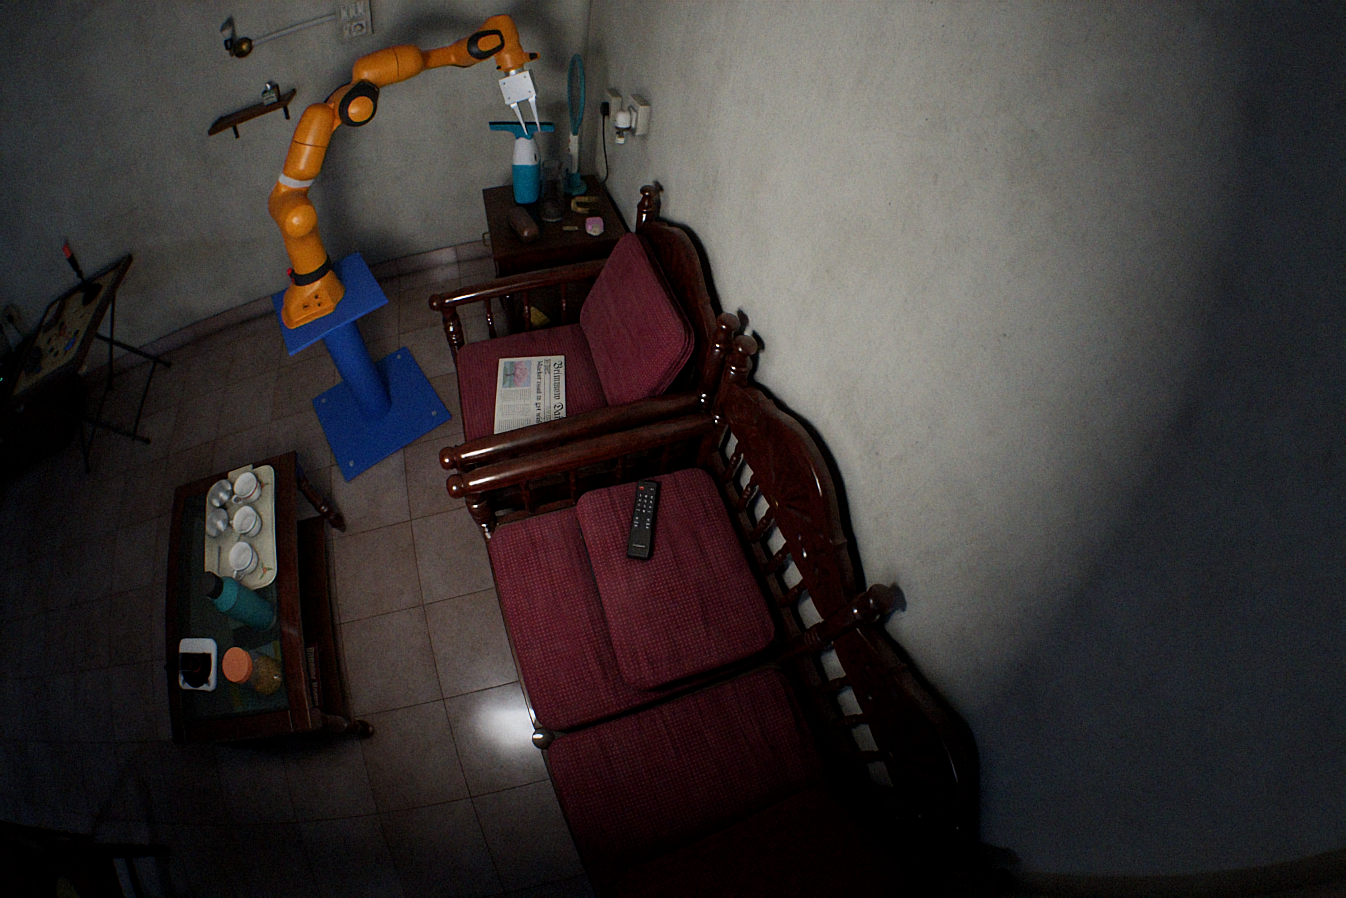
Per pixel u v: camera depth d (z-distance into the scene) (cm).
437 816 113.1
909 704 69.5
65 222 88.9
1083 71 27.7
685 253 110.8
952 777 60.7
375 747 119.6
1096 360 38.5
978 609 60.8
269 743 110.5
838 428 84.5
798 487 90.0
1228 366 25.0
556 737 99.1
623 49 127.3
